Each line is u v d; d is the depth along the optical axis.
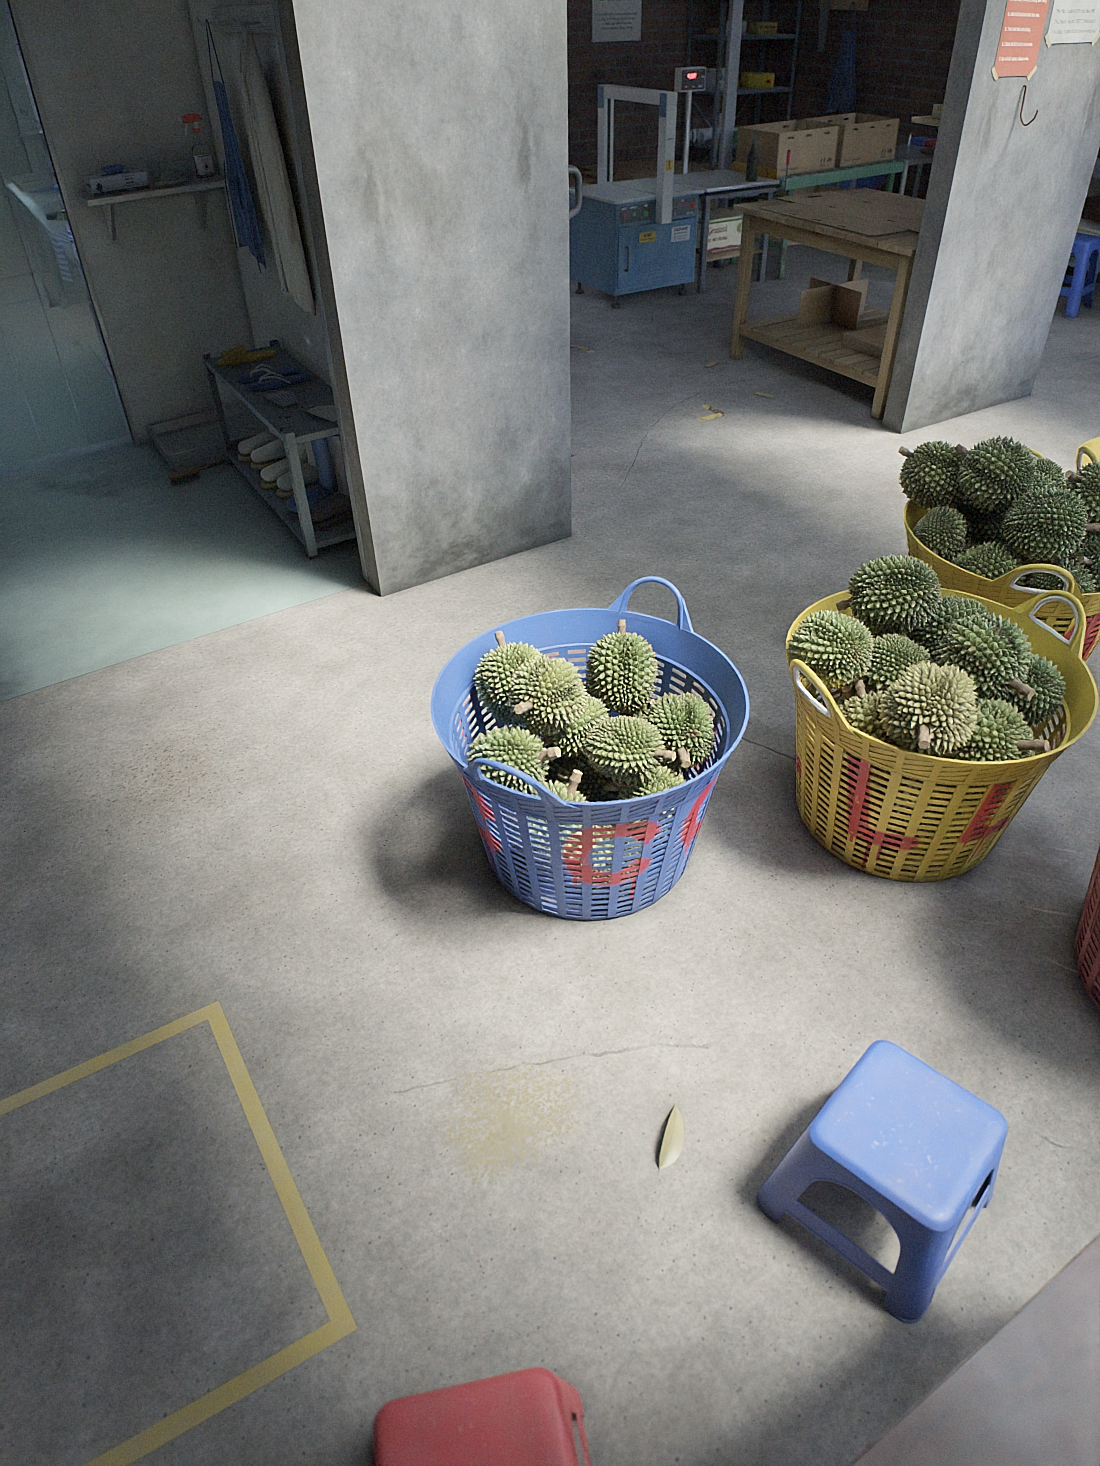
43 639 3.159
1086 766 2.577
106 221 3.862
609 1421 1.423
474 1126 1.811
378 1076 1.897
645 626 2.332
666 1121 1.813
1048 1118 1.792
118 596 3.366
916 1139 1.498
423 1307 1.558
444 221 2.703
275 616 3.239
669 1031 1.967
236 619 3.227
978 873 2.285
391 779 2.586
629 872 2.117
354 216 2.560
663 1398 1.446
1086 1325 0.972
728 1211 1.675
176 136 3.828
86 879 2.318
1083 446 2.888
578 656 2.396
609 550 3.552
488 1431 1.198
